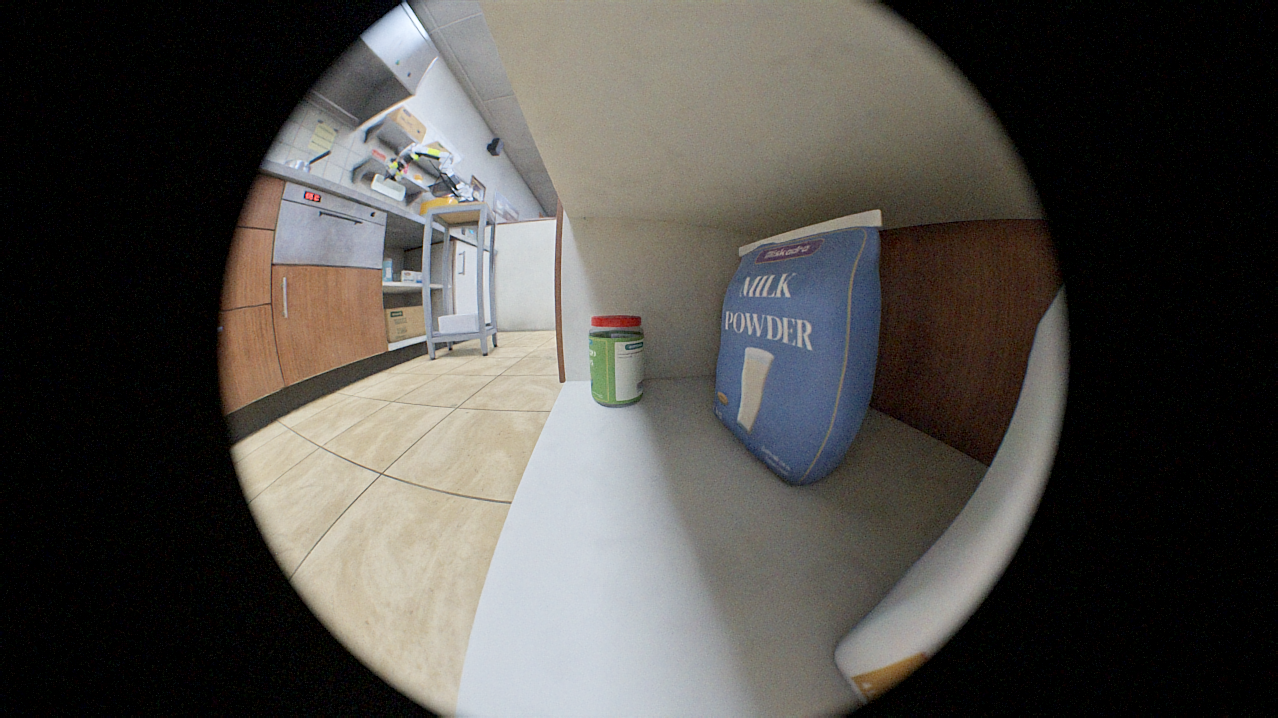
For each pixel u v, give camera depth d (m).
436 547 0.132
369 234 0.471
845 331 0.128
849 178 0.163
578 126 0.152
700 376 0.549
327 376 0.339
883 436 0.216
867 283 0.115
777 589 0.079
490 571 0.087
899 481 0.128
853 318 0.123
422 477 0.231
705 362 0.548
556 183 0.268
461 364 0.893
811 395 0.151
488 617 0.052
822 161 0.155
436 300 1.265
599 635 0.060
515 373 0.816
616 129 0.162
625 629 0.065
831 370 0.137
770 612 0.064
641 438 0.287
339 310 0.384
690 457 0.246
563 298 0.457
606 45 0.060
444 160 0.728
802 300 0.157
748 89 0.091
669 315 0.505
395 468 0.221
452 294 1.292
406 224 0.737
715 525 0.148
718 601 0.081
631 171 0.251
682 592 0.091
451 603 0.077
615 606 0.081
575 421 0.324
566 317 0.468
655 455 0.251
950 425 0.136
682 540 0.136
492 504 0.230
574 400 0.399
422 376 0.683
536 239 1.937
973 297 0.099
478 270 0.957
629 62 0.077
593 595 0.088
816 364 0.148
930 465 0.121
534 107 0.113
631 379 0.369
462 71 0.648
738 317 0.250
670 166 0.235
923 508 0.079
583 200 0.339
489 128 1.702
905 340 0.242
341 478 0.128
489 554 0.154
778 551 0.110
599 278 0.461
